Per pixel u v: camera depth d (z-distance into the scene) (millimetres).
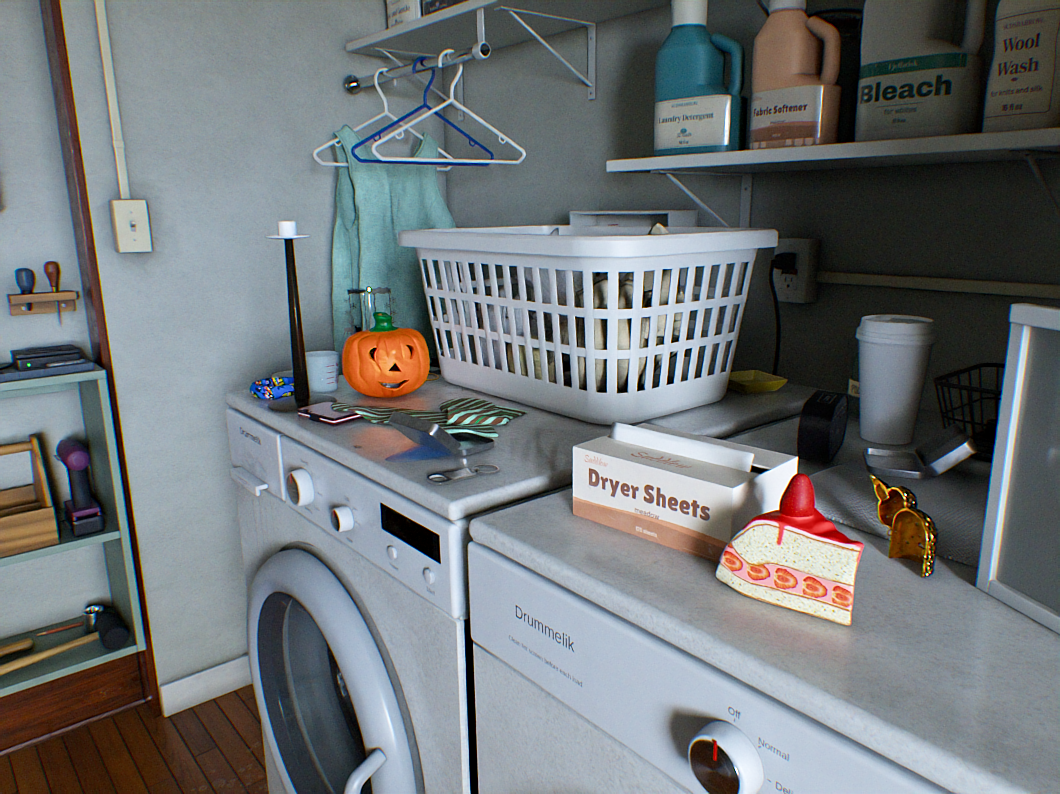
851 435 1030
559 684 694
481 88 2122
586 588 647
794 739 505
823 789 494
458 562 830
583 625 654
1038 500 566
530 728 749
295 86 1993
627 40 1709
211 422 2007
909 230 1312
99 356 1837
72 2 1664
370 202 1932
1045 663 518
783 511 593
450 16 1689
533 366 1156
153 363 1893
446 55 1724
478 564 766
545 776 743
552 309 1082
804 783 505
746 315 1588
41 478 1707
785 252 1443
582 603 655
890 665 518
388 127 1778
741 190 1544
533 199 2032
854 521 749
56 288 1801
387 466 932
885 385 967
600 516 754
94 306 1792
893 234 1334
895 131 1080
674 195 1679
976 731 452
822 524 582
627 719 630
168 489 1968
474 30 1823
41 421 1860
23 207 1764
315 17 1994
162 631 2021
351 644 993
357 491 974
